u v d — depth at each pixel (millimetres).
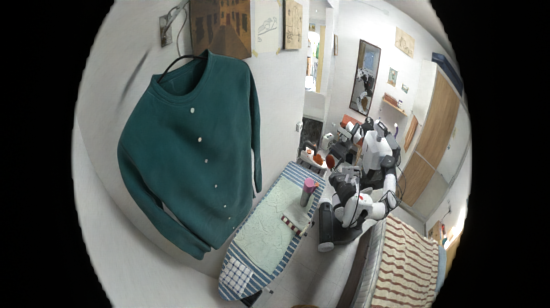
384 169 665
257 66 593
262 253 684
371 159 775
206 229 436
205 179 383
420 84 879
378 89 1630
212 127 334
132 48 130
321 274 1212
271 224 806
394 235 797
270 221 820
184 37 266
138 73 184
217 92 315
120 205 196
